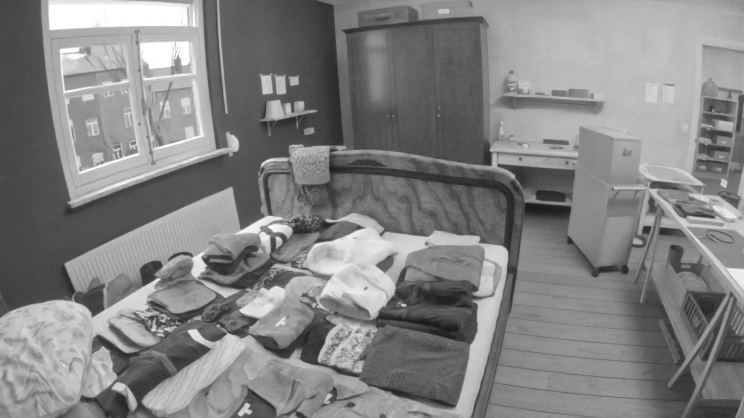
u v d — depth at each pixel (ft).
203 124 8.775
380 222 6.581
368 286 4.323
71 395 2.032
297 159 6.653
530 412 4.353
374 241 5.334
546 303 6.941
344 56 14.215
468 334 3.570
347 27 13.686
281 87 11.380
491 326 3.811
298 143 12.657
